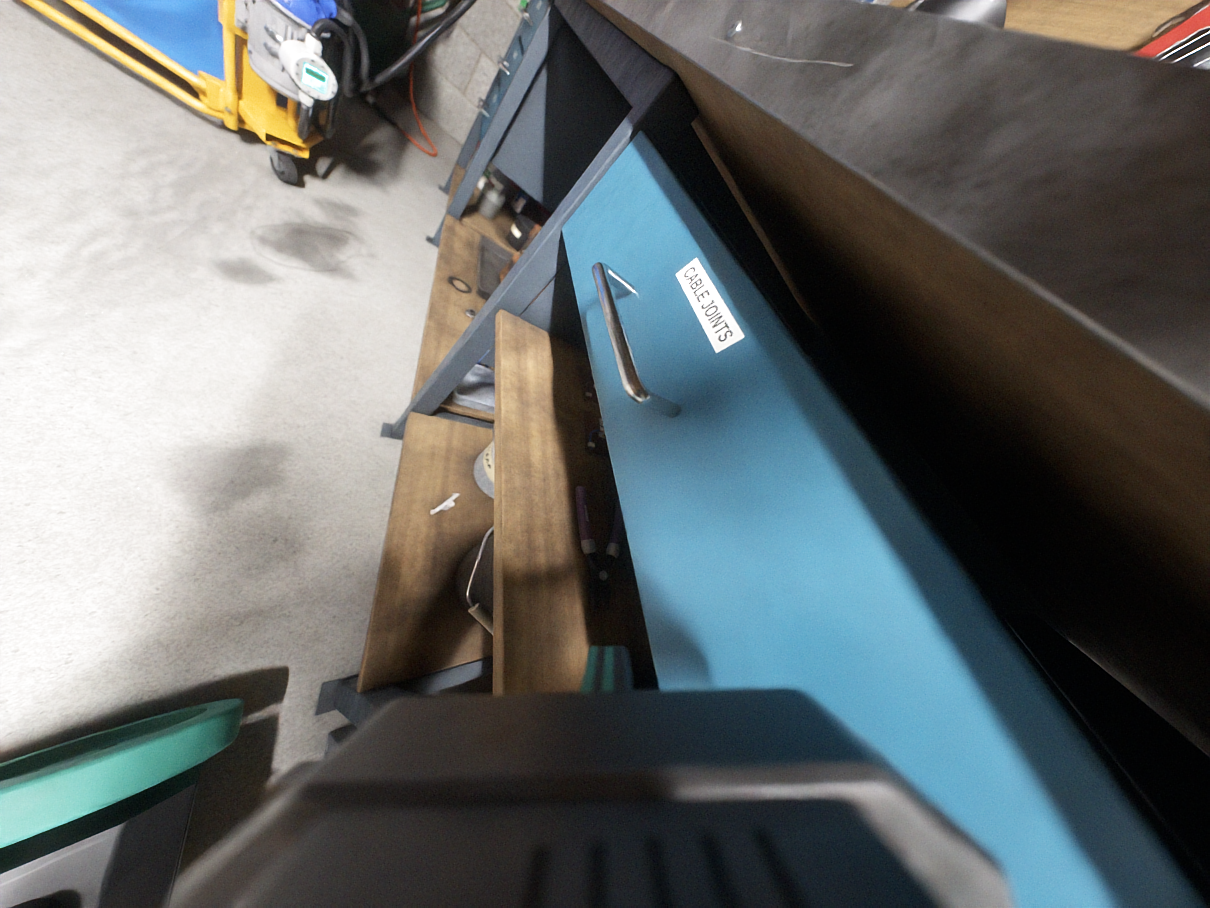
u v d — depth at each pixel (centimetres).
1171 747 14.7
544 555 30.5
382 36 136.1
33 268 51.6
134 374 53.4
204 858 37.8
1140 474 8.2
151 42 72.1
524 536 30.1
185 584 46.5
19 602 37.9
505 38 156.7
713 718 6.0
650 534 16.7
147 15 68.8
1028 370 9.6
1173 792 12.5
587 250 30.3
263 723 45.2
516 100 91.2
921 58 10.0
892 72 10.5
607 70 39.0
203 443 54.9
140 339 56.0
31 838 26.9
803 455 12.6
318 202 97.2
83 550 42.3
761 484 13.4
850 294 22.9
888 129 10.1
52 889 23.7
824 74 12.4
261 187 86.6
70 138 63.3
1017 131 7.9
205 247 70.1
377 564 63.0
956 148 8.7
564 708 6.4
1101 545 12.9
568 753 5.2
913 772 8.6
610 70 38.3
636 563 16.9
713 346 17.0
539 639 26.3
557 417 42.3
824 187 14.5
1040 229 7.2
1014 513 21.8
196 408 56.5
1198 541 7.9
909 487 48.8
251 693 45.7
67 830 27.0
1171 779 13.1
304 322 76.6
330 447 67.4
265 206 84.6
